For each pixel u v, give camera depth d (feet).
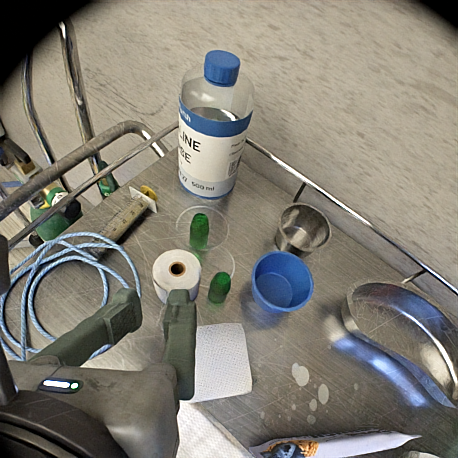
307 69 0.997
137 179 1.154
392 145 1.029
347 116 1.049
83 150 1.047
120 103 1.780
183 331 0.564
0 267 0.263
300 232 1.235
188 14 1.063
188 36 1.149
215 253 1.092
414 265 1.384
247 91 0.822
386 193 1.194
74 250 0.960
